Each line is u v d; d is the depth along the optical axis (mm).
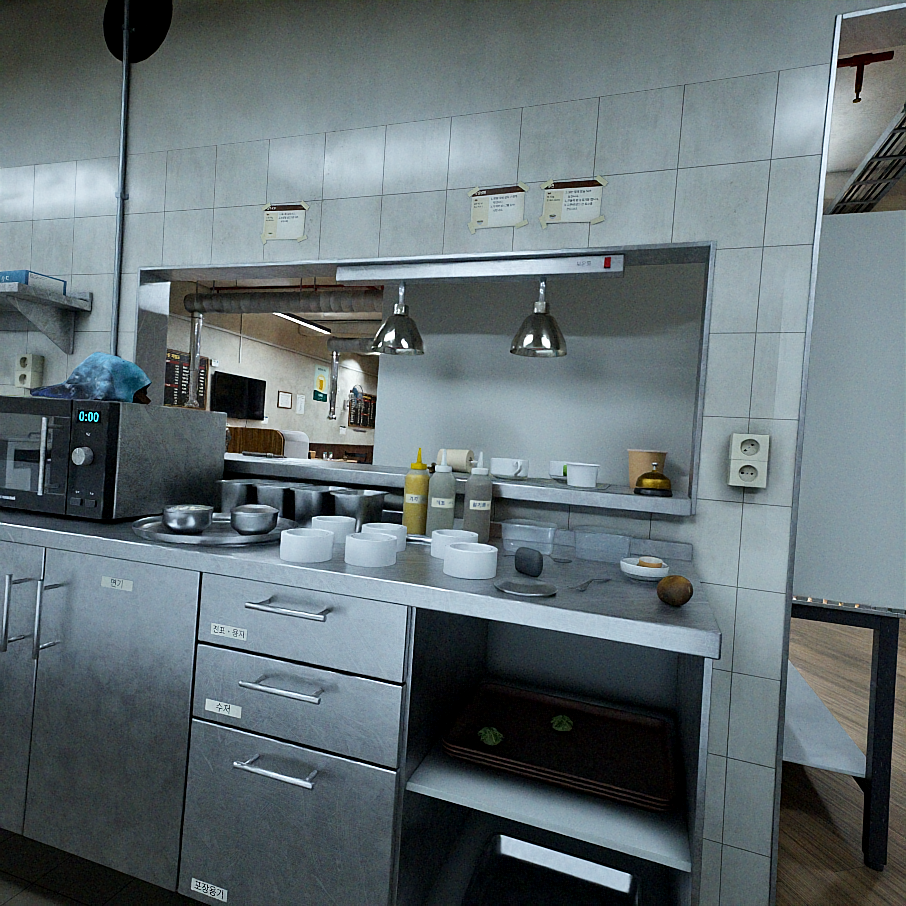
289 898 1073
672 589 940
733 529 1355
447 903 1173
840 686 2921
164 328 2051
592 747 1157
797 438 1313
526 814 966
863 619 1620
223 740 1126
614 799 1009
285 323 8486
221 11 1846
